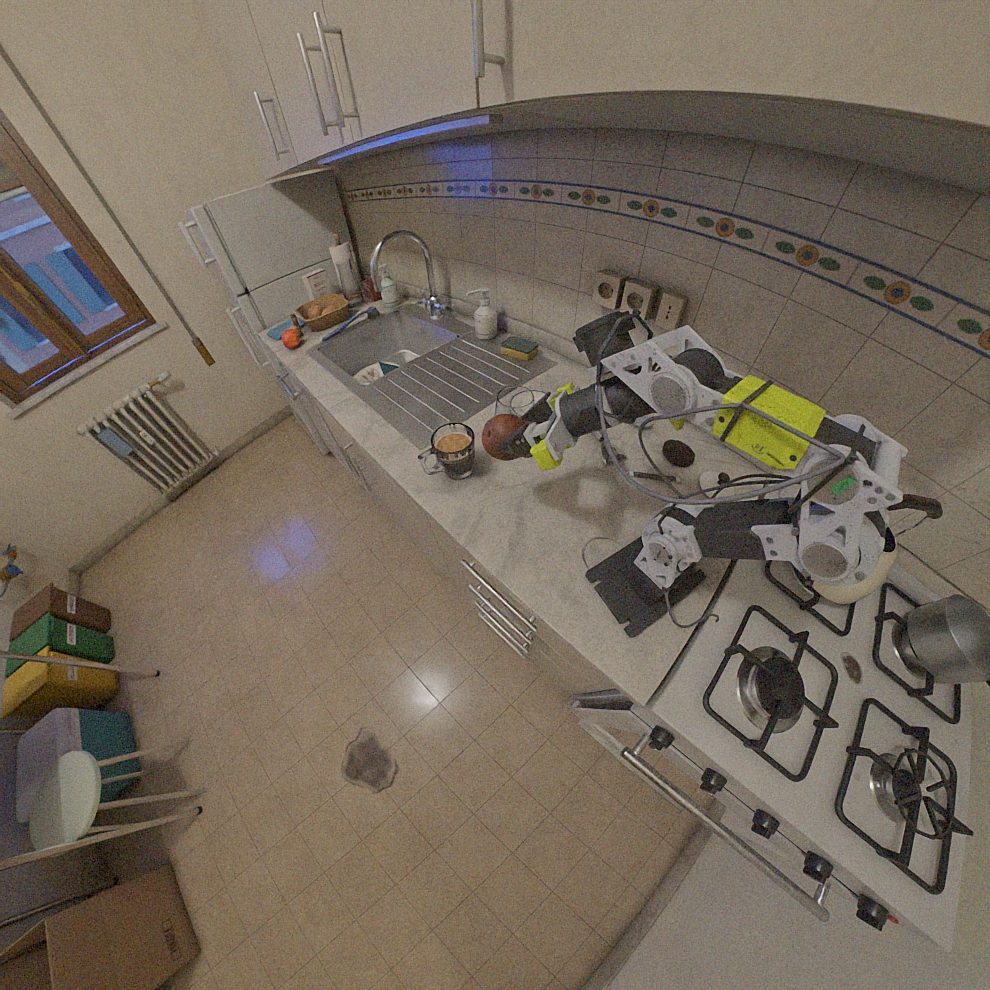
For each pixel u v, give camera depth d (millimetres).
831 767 305
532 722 1094
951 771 255
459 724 1094
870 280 297
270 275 1055
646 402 305
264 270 1024
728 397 218
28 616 885
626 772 961
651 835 819
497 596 592
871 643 399
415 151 692
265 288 1073
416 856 807
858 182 243
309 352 975
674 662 459
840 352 385
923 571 427
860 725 320
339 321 1092
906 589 438
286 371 1307
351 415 753
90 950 363
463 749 1039
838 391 420
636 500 587
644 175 428
